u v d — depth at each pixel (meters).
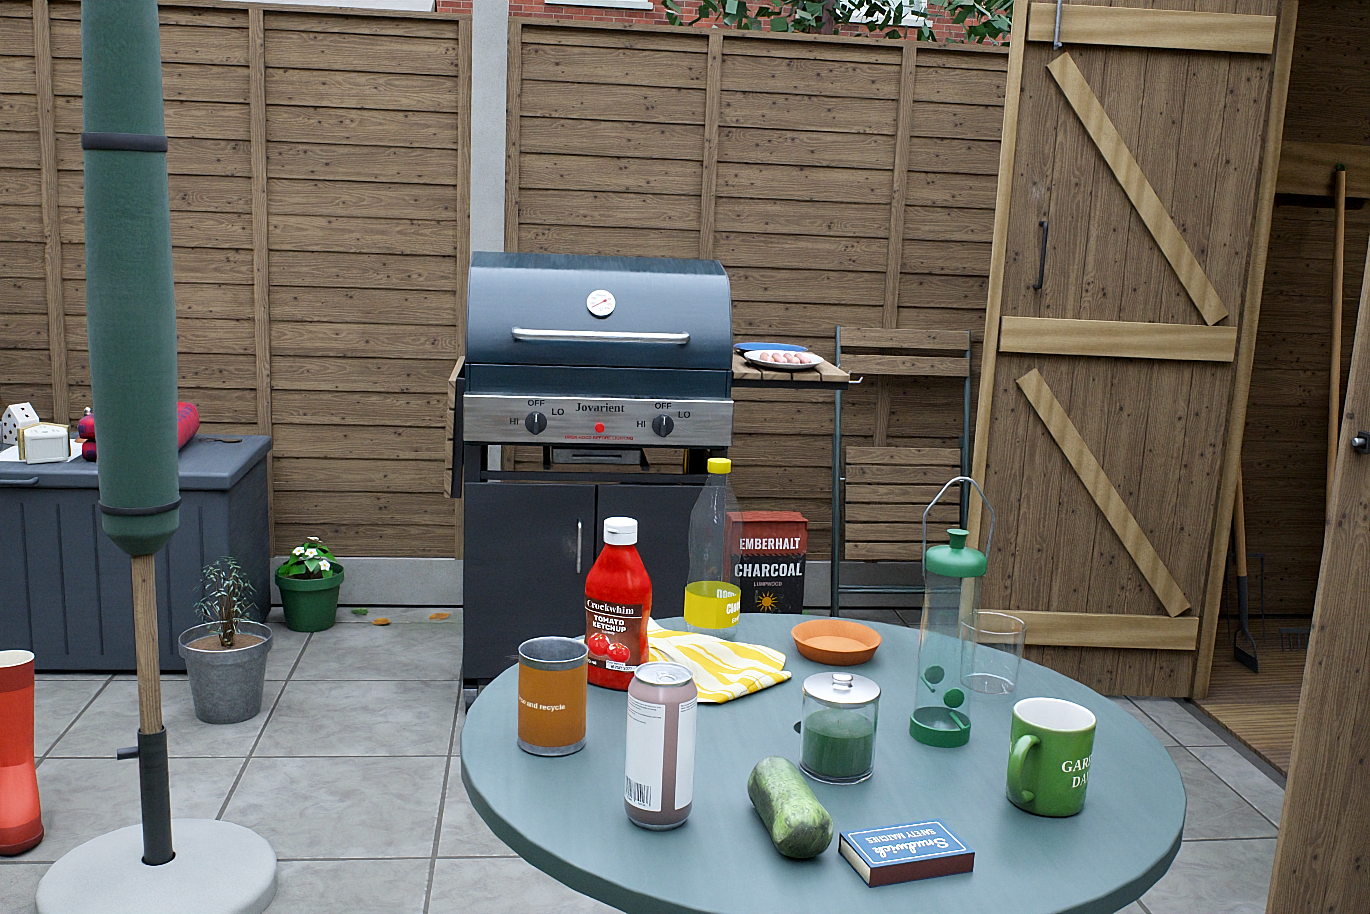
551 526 3.026
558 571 3.051
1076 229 3.147
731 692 1.478
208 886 2.211
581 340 2.899
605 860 1.117
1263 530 4.132
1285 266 3.950
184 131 3.580
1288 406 4.051
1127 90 3.079
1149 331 3.181
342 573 3.679
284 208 3.656
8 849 2.369
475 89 3.611
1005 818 1.225
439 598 3.940
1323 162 3.828
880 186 3.850
